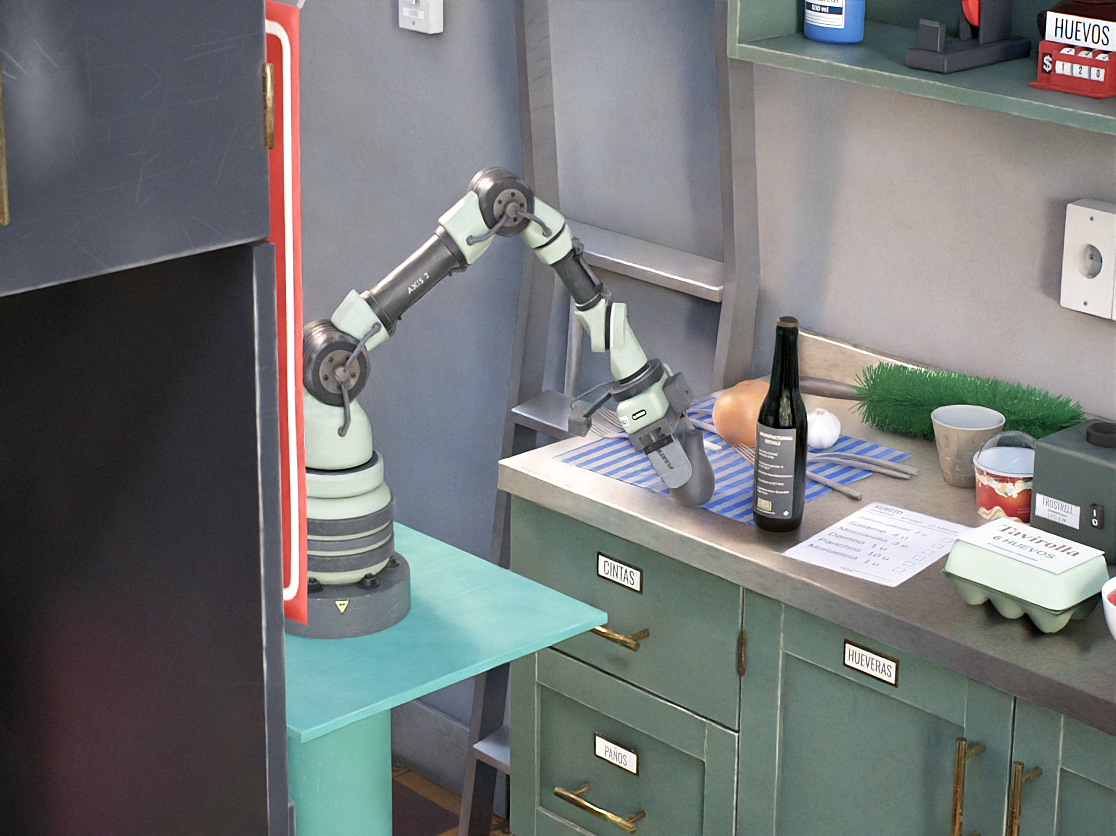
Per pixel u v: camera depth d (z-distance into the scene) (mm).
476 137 3849
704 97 3476
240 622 1666
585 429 2983
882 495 2994
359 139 4064
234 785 1710
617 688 3041
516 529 3125
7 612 1902
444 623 2847
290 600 1732
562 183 3724
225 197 1550
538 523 3092
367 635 2813
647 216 3604
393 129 3995
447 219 2799
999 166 3123
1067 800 2566
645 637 2975
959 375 3142
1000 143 3115
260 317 1589
